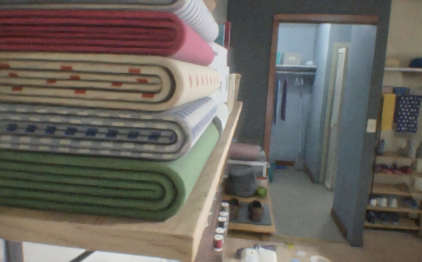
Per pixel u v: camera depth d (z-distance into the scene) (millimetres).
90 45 242
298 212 3937
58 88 251
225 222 1394
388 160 3618
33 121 253
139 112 240
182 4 235
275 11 2930
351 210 3213
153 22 233
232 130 700
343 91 4503
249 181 2214
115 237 234
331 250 3085
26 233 244
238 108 1179
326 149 4951
